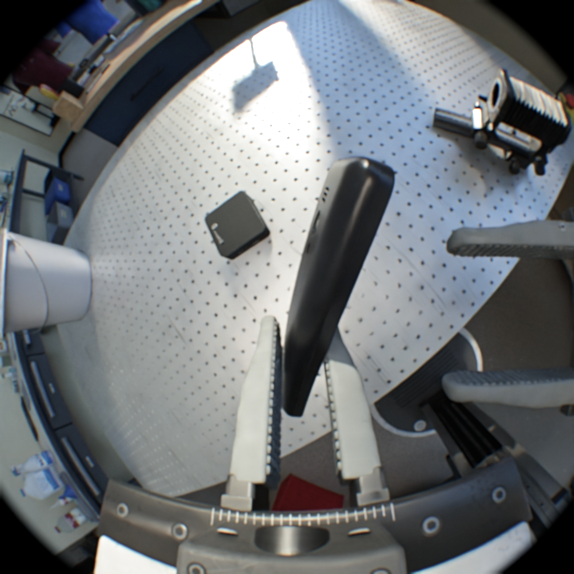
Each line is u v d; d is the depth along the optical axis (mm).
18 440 467
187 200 393
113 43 434
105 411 472
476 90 246
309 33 338
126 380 438
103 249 466
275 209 348
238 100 375
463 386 64
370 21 297
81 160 1890
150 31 343
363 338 311
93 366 480
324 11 327
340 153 322
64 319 421
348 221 60
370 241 62
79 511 451
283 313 341
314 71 334
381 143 305
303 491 1023
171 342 396
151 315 411
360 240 62
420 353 289
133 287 427
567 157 186
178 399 393
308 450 1109
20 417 562
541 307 779
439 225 284
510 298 848
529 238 53
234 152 371
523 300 822
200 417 380
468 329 917
